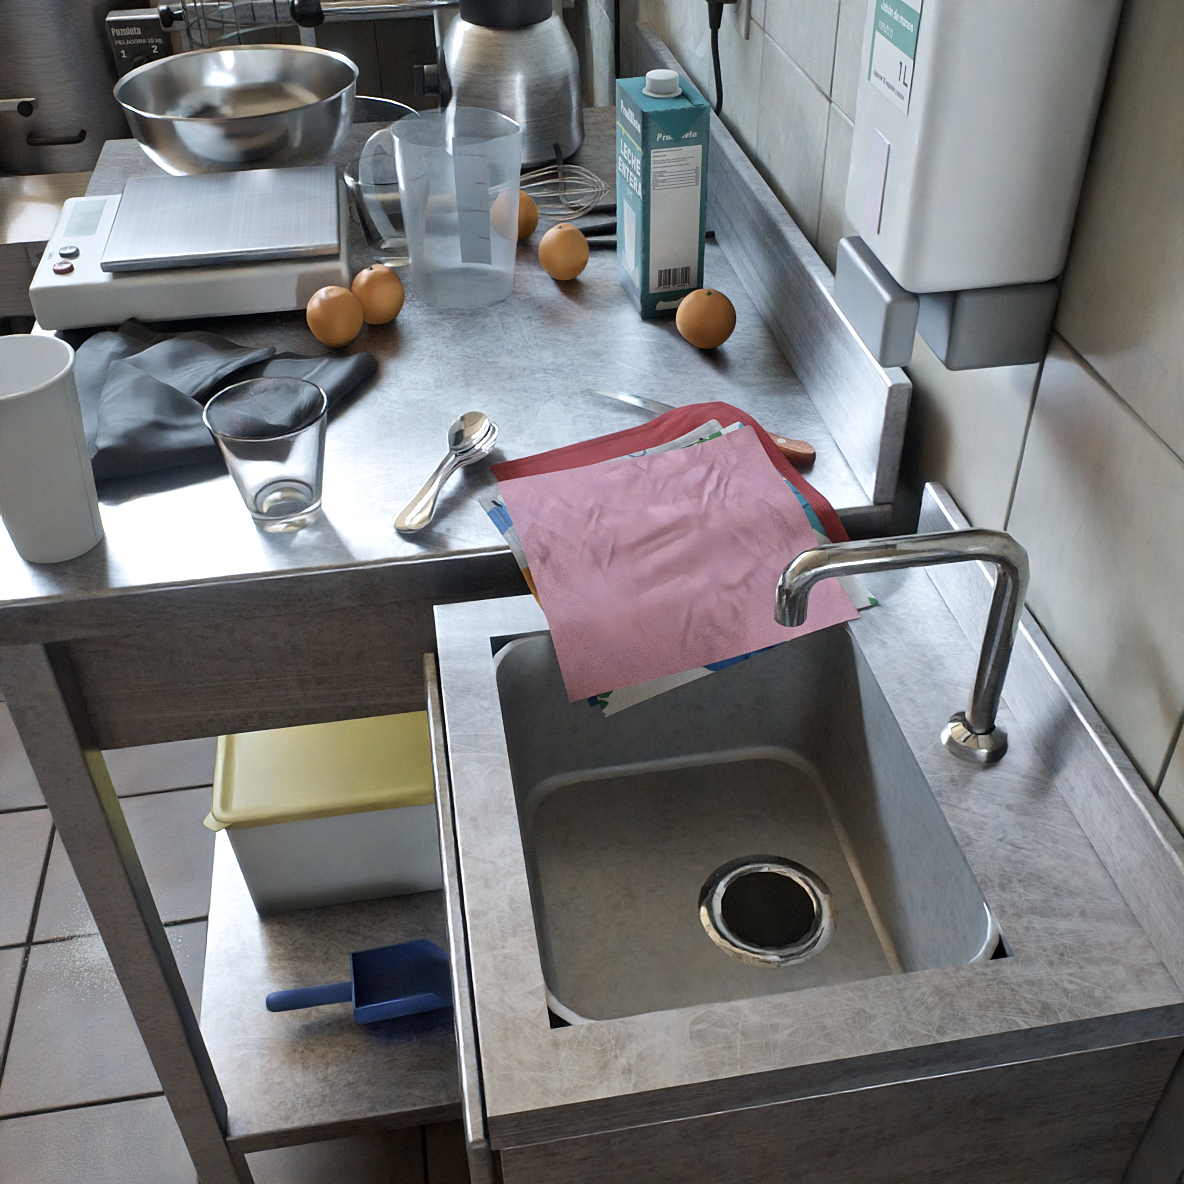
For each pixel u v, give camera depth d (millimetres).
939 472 905
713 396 1068
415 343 1148
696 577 892
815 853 883
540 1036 625
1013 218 665
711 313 1099
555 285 1238
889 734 808
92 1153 1504
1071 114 635
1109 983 645
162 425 996
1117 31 619
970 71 614
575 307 1200
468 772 764
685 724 933
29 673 915
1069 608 740
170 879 1819
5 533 927
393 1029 1411
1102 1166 732
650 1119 618
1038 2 599
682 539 911
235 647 980
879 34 670
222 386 1078
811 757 943
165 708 1005
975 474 847
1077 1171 731
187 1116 1275
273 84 1516
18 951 1728
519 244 1315
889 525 952
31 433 829
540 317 1185
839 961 814
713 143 1278
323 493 962
